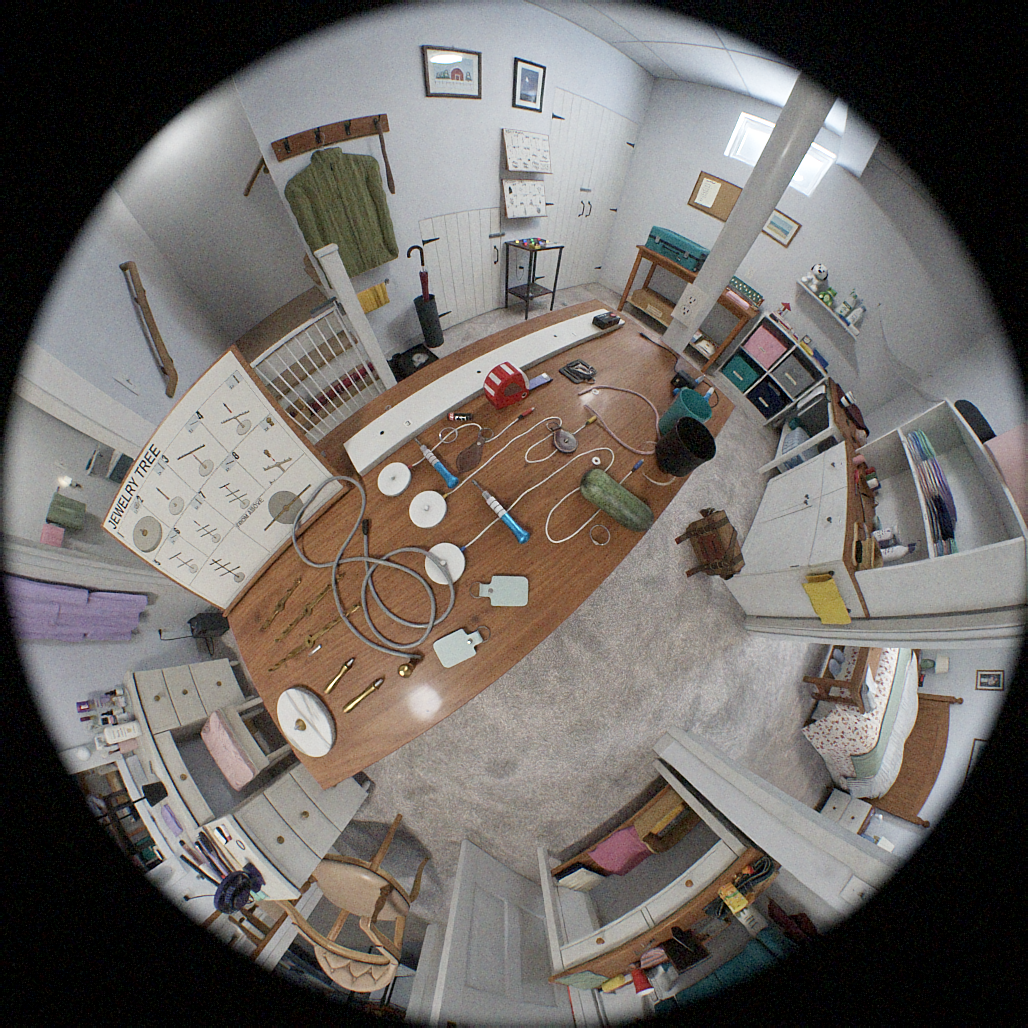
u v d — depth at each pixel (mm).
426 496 375
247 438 231
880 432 657
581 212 1292
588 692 1012
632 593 1178
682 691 1005
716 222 905
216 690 574
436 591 342
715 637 1103
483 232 1147
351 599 327
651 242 1252
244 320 951
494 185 833
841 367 864
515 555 365
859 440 710
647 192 1050
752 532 1208
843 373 873
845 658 865
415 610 331
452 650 310
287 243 764
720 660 1056
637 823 592
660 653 1078
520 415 436
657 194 1014
